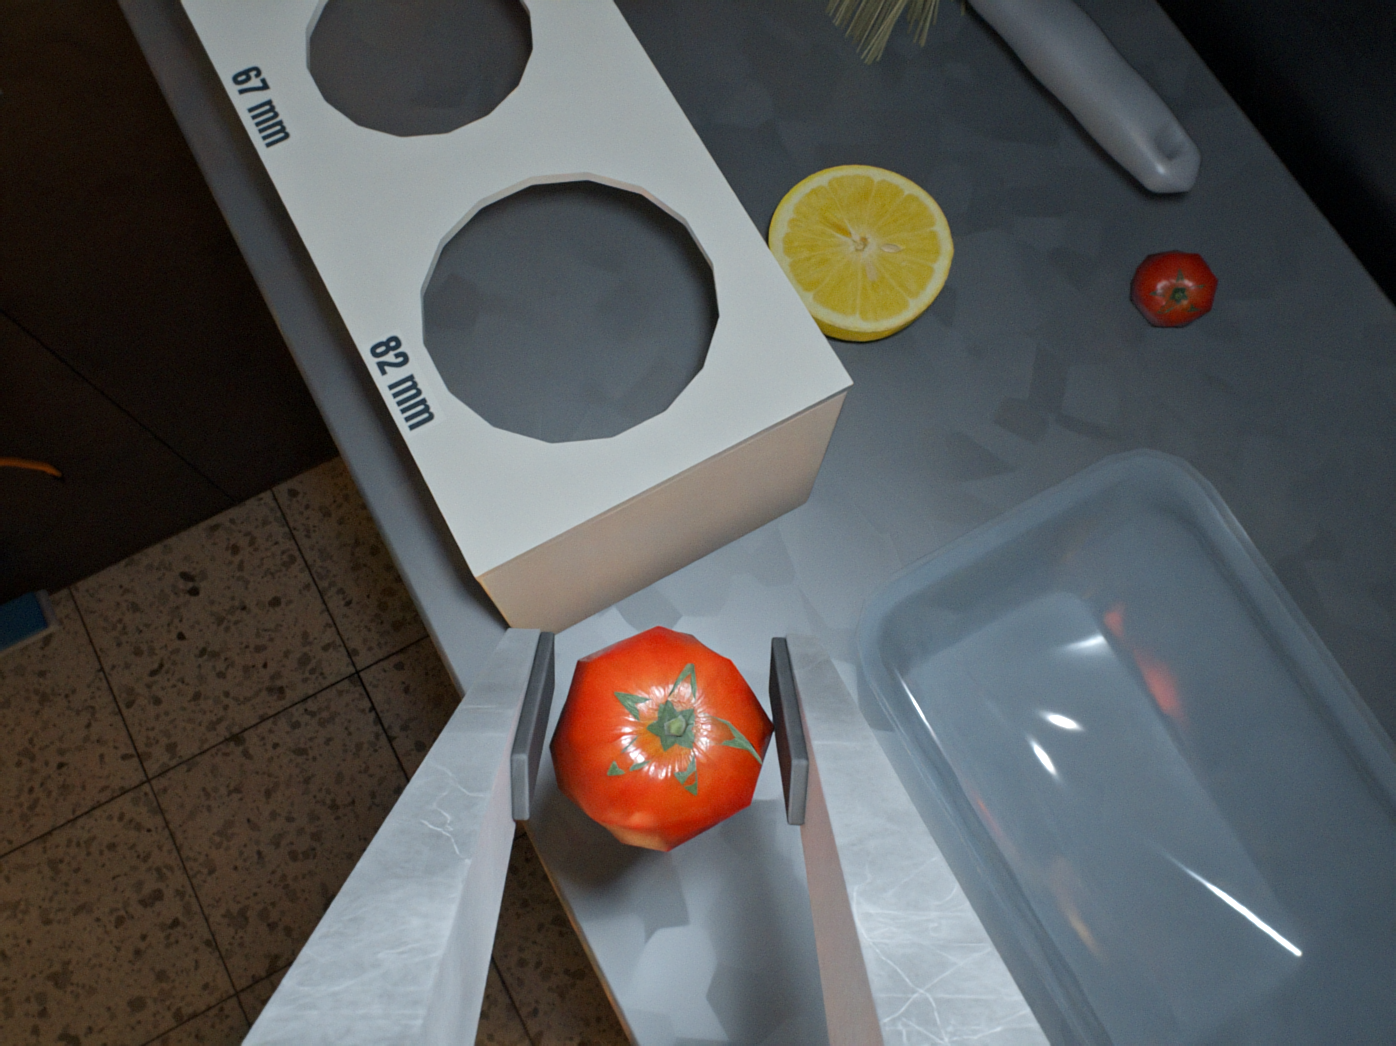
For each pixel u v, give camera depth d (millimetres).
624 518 318
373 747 1568
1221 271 448
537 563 314
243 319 1279
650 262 444
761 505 386
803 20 477
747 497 367
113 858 1522
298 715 1578
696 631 405
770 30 475
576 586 357
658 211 451
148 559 1635
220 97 461
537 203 451
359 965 94
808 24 476
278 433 1541
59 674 1588
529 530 301
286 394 1464
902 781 392
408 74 466
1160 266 419
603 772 142
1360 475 425
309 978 92
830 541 415
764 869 383
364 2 475
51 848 1524
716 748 144
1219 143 464
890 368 434
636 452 307
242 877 1518
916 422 428
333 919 99
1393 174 434
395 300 318
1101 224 453
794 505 411
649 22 475
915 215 413
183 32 470
